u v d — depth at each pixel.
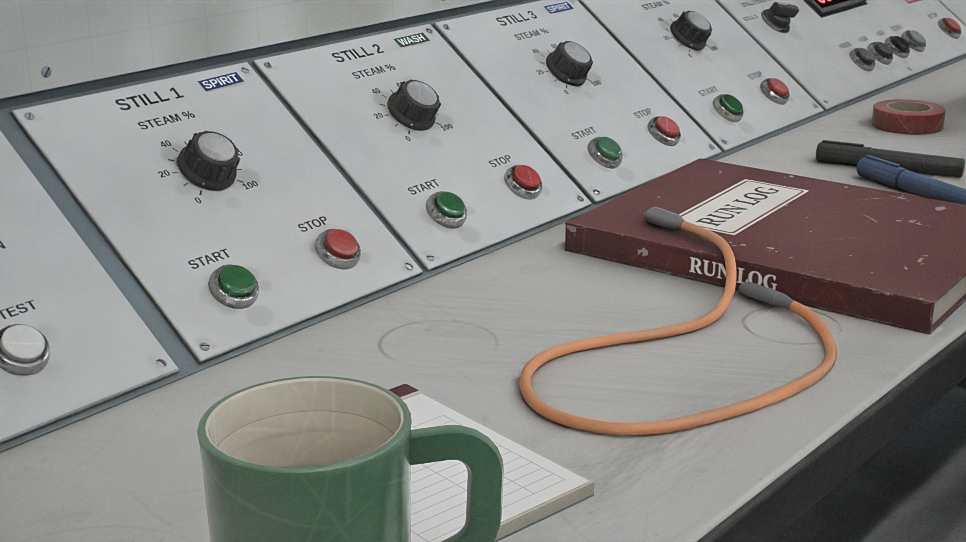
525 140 1.094
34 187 0.824
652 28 1.313
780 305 0.877
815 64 1.424
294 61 1.022
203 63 0.974
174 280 0.828
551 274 0.947
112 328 0.782
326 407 0.567
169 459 0.697
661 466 0.688
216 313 0.826
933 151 1.243
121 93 0.913
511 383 0.781
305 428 0.570
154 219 0.853
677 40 1.320
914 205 1.020
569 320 0.869
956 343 0.839
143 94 0.922
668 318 0.871
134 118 0.903
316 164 0.958
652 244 0.946
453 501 0.640
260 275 0.864
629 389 0.773
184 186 0.884
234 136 0.937
